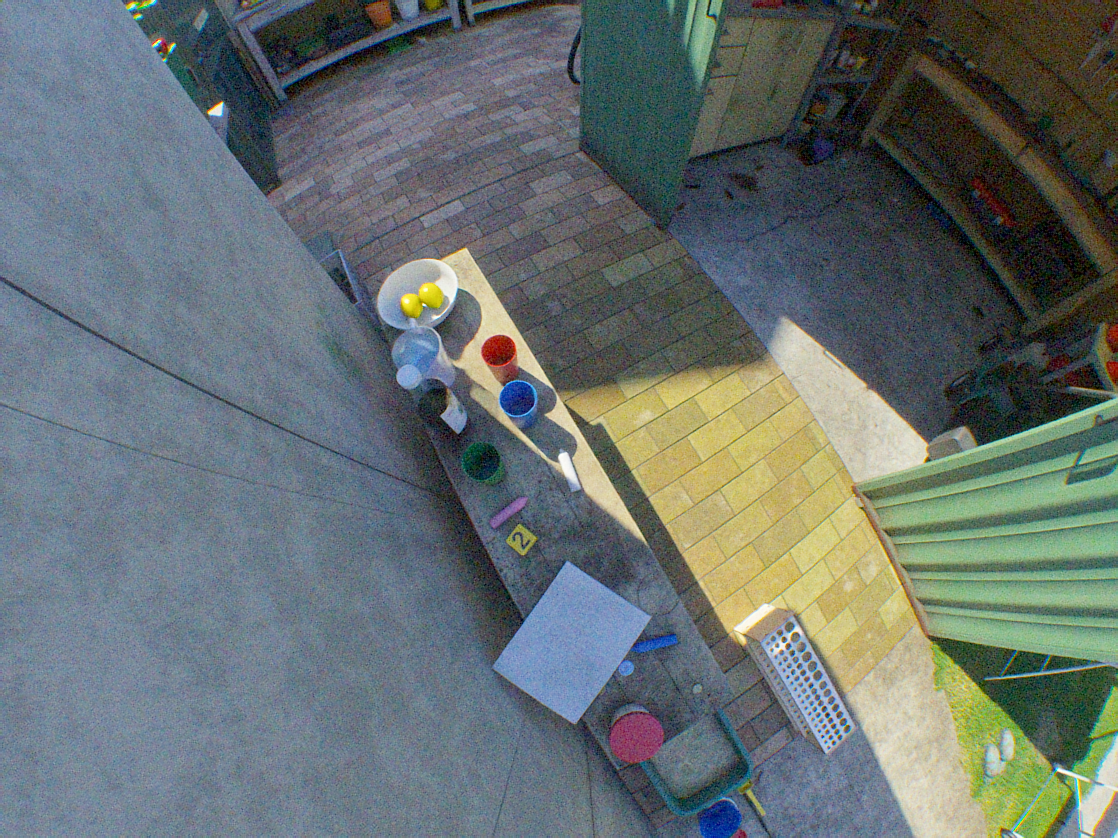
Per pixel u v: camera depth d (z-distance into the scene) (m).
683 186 1.777
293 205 1.862
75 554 0.129
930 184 1.623
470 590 0.914
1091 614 0.456
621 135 1.518
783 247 1.664
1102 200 0.749
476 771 0.423
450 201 1.784
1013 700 0.984
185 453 0.265
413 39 2.485
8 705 0.055
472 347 0.915
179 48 0.899
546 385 0.883
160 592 0.181
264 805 0.156
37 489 0.116
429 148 1.925
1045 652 0.597
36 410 0.126
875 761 1.025
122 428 0.200
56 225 0.154
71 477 0.143
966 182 1.630
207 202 0.442
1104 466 0.404
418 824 0.266
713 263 1.633
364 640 0.398
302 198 1.874
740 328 1.541
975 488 0.794
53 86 0.126
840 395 1.449
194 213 0.396
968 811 0.861
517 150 1.882
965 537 0.874
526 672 0.713
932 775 0.962
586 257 1.649
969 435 1.132
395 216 1.769
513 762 0.535
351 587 0.438
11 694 0.059
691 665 0.713
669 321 1.555
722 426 1.426
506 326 0.928
